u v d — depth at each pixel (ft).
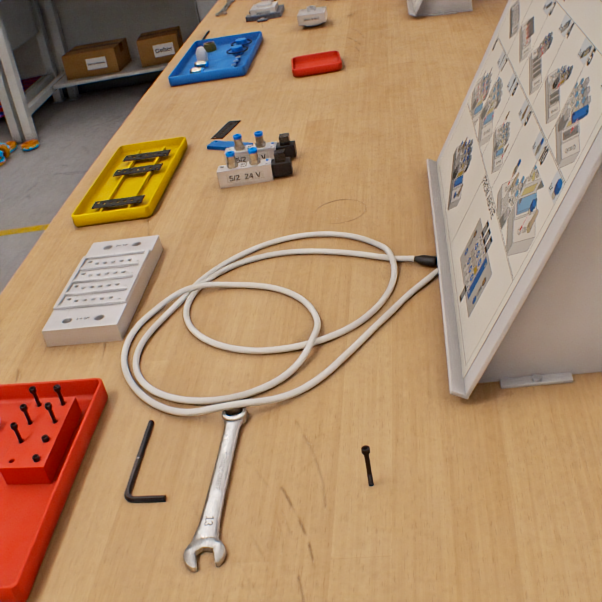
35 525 2.035
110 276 2.950
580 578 1.657
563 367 2.204
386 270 2.830
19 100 13.298
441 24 5.396
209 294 2.884
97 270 3.031
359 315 2.627
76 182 11.812
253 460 2.141
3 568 1.920
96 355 2.674
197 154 4.033
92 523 2.029
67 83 14.474
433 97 4.197
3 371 2.682
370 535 1.865
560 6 2.357
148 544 1.944
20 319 2.955
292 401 2.321
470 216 2.651
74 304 2.822
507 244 2.208
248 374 2.459
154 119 4.616
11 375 2.654
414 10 5.626
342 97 4.405
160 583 1.835
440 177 3.247
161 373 2.533
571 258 2.024
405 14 5.761
